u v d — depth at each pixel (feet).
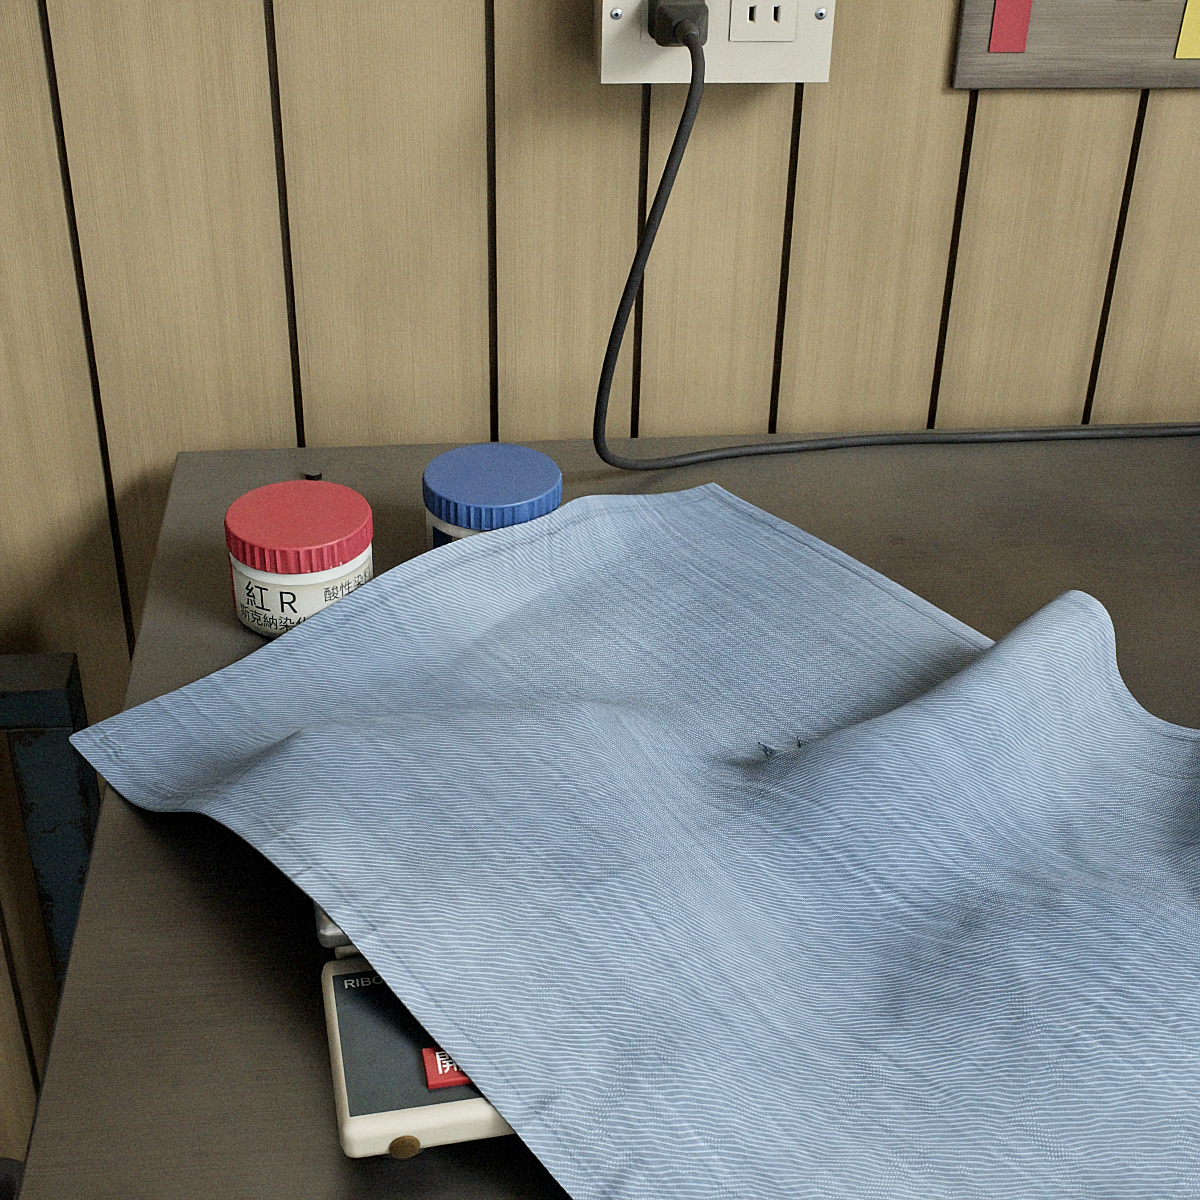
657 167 3.157
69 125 2.998
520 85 3.051
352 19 2.959
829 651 2.711
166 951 2.111
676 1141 1.792
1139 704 2.583
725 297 3.306
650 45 2.897
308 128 3.048
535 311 3.277
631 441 3.347
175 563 2.910
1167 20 3.100
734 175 3.182
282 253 3.168
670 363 3.365
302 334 3.248
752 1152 1.799
